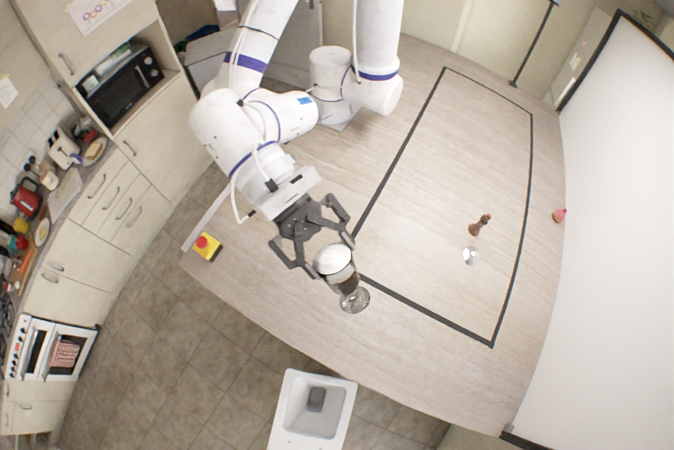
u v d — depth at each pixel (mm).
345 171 951
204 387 1440
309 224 441
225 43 1455
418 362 696
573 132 924
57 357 1011
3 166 714
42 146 969
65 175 1042
